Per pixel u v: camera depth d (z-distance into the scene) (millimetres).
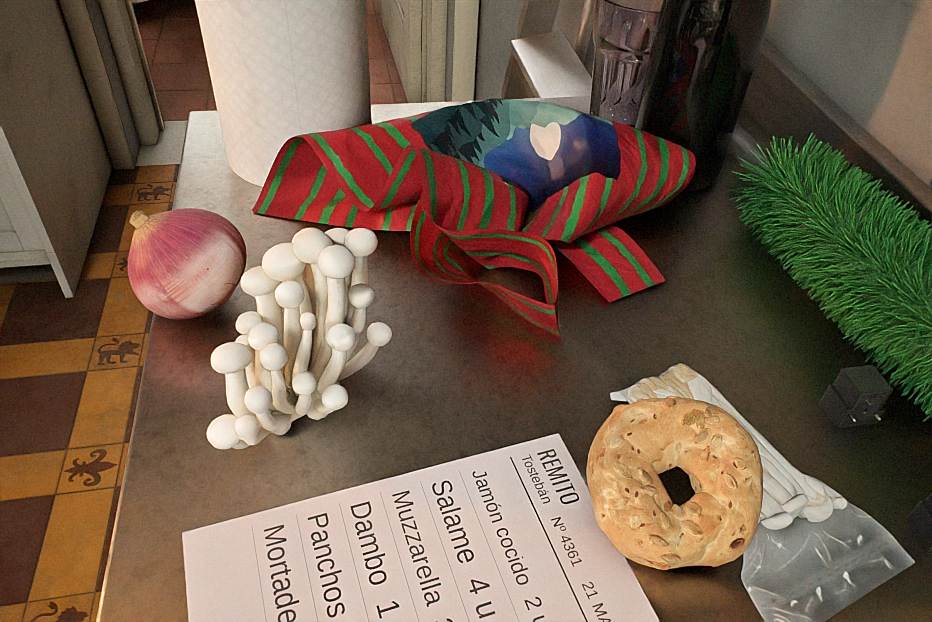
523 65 1091
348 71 566
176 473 407
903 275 451
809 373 487
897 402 472
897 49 567
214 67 560
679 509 375
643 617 361
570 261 559
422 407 449
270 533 383
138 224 459
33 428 1453
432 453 425
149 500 394
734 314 525
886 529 405
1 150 1462
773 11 716
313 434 431
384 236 570
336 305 404
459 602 361
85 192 1871
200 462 413
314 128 575
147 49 2668
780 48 709
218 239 461
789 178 572
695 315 522
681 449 393
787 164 557
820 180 548
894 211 506
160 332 484
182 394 447
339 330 399
